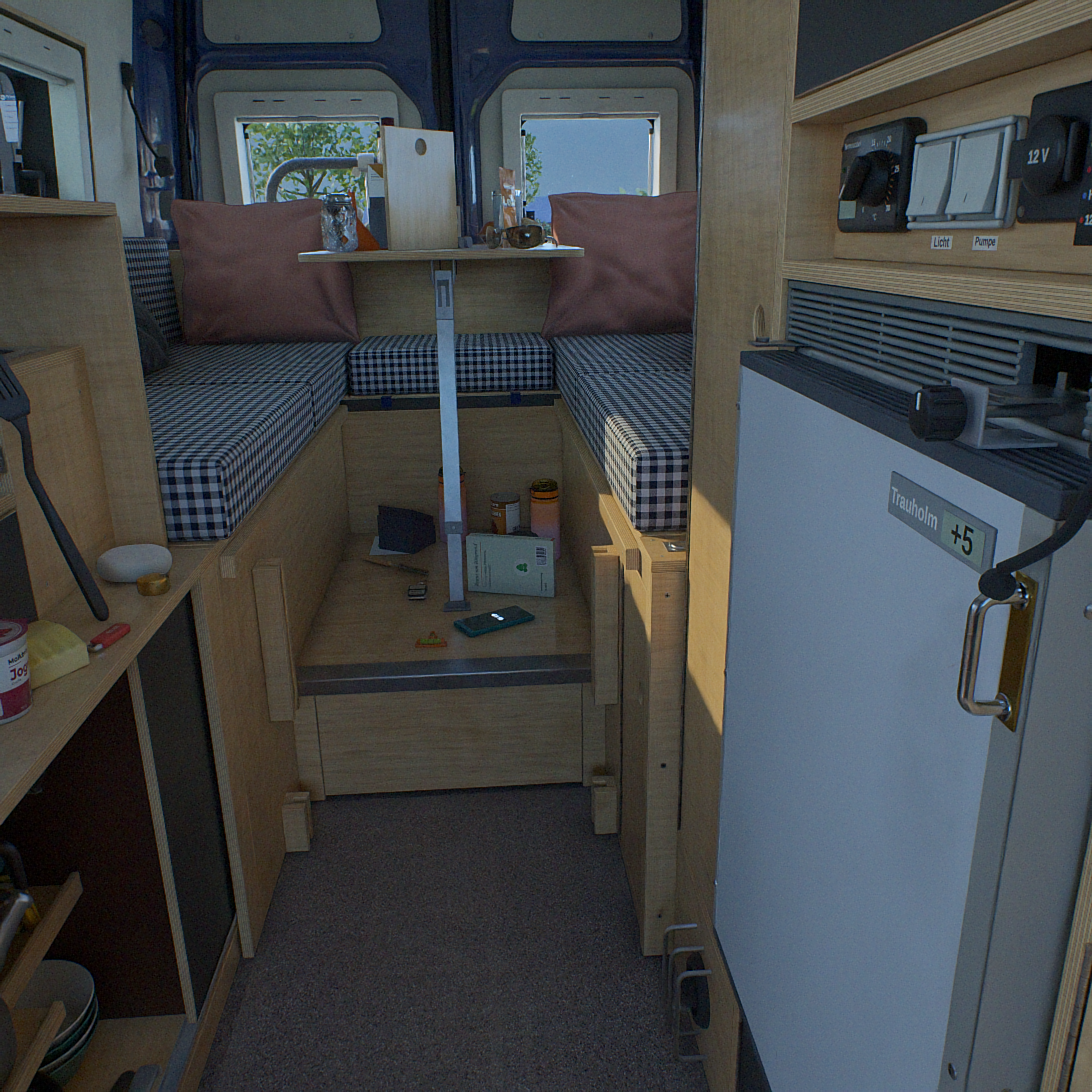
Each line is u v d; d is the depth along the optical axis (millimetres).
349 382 2374
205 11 2666
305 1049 1175
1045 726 367
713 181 933
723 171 894
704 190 971
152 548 1124
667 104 2817
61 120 2180
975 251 524
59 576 1032
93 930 1102
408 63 2740
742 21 814
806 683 621
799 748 640
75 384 1092
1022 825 381
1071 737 370
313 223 2489
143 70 2528
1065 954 404
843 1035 578
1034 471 358
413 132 1854
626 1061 1150
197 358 2204
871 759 519
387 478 2380
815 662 602
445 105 2776
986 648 394
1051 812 380
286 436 1589
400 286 2621
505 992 1258
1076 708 366
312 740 1652
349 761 1670
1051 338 398
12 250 1078
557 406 2251
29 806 1046
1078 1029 389
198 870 1159
